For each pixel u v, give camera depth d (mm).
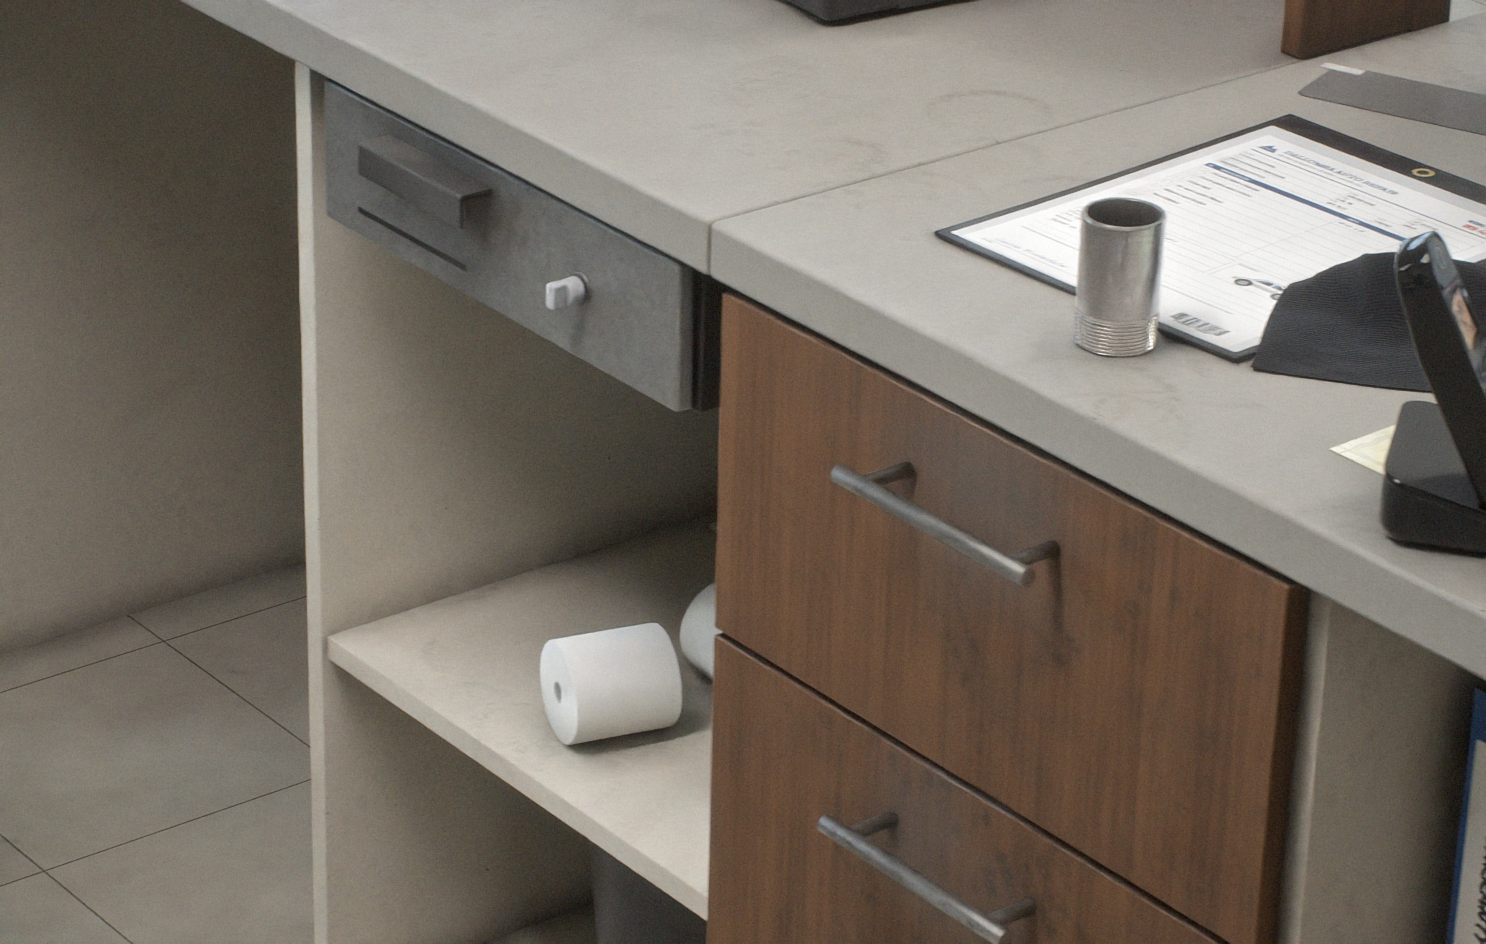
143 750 3864
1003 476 2444
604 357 2752
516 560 3270
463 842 3343
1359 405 2388
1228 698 2336
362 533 3163
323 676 3189
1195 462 2315
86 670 3999
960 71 2863
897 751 2595
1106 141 2752
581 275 2746
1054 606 2437
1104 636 2408
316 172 3016
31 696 3951
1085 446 2379
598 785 2985
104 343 3970
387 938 3328
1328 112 2811
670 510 3355
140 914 3609
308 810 3775
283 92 3996
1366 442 2342
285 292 4082
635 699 3010
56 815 3755
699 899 2861
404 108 2855
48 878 3658
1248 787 2342
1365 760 2352
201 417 4072
